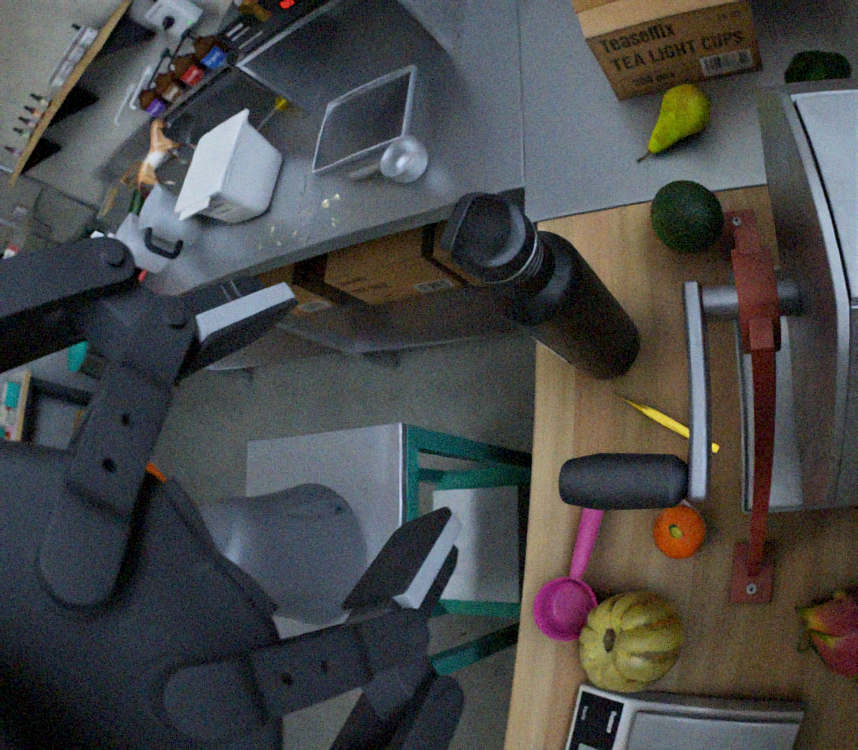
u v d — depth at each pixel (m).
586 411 0.515
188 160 1.277
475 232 0.321
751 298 0.202
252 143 0.886
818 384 0.168
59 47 1.019
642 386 0.488
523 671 0.475
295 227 0.872
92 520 0.061
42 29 0.928
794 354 0.258
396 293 1.568
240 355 2.040
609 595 0.452
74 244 0.087
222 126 0.894
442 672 0.749
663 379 0.477
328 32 0.995
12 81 1.097
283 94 0.891
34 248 2.381
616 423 0.494
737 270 0.207
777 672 0.334
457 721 0.101
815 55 0.385
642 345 0.497
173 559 0.077
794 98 0.137
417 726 0.093
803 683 0.314
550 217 0.593
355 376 1.955
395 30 0.884
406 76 0.811
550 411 0.537
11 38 0.917
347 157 0.816
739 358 0.394
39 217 2.030
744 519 0.399
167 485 0.084
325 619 0.747
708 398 0.218
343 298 1.766
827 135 0.127
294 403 2.115
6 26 0.864
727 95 0.489
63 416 2.660
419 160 0.695
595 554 0.471
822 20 0.416
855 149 0.120
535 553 0.506
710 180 0.487
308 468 0.871
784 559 0.366
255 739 0.068
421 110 0.770
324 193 0.851
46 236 2.037
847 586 0.320
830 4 0.408
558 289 0.346
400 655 0.101
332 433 0.858
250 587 0.087
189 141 1.328
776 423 0.399
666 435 0.462
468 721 1.358
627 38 0.467
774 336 0.197
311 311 1.821
